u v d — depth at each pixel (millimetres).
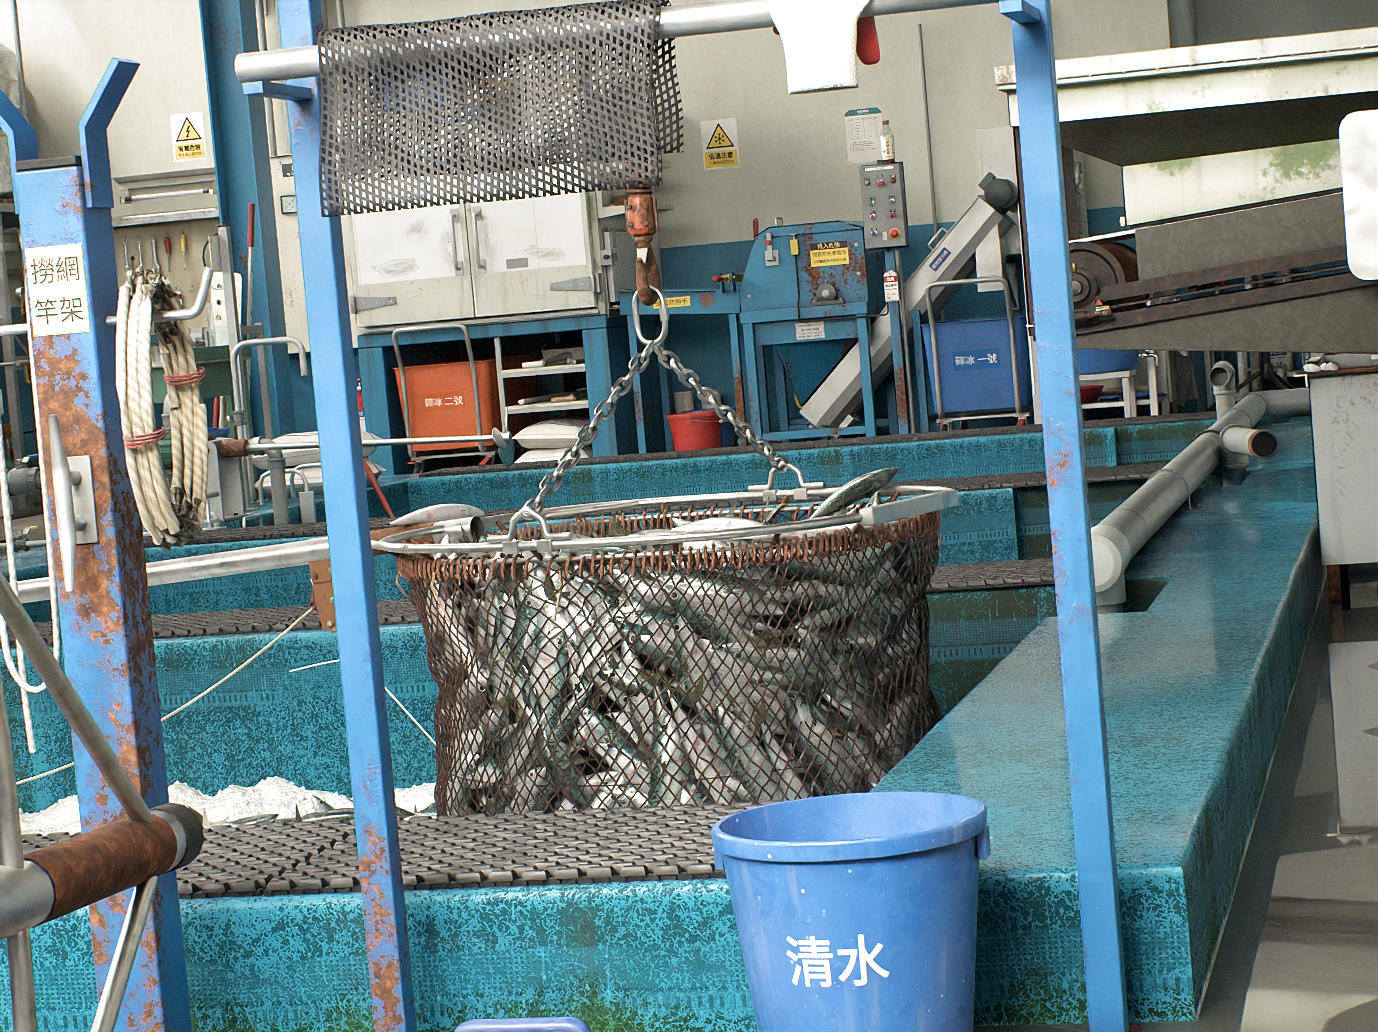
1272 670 5318
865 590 5279
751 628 5145
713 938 3556
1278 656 5515
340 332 3481
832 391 15953
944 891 3184
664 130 3269
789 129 16941
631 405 16330
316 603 6001
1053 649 5475
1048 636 5679
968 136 16708
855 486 5771
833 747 5231
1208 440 9653
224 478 11881
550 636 5233
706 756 5158
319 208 3472
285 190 17442
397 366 16471
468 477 13681
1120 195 16541
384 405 16278
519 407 16111
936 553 5554
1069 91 7314
